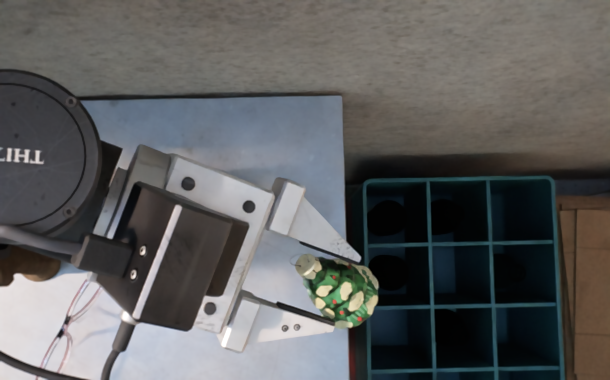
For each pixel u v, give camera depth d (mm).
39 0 379
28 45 461
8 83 221
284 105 606
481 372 1076
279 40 461
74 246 216
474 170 1296
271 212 325
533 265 1109
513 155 1087
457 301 1063
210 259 225
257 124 605
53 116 225
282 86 592
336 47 480
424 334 1066
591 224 1208
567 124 811
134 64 513
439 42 473
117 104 607
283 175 601
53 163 223
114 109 606
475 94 639
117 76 547
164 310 219
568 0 396
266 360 587
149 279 215
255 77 559
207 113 606
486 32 452
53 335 589
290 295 592
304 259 332
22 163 220
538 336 1091
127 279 226
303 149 603
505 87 613
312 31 443
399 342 1243
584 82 599
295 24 429
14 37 443
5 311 591
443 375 1238
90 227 283
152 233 222
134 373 587
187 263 220
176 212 215
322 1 389
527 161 1170
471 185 1110
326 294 336
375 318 1246
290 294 592
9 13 399
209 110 606
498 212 1263
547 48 492
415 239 1135
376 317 1247
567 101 679
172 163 297
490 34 457
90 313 591
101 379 315
